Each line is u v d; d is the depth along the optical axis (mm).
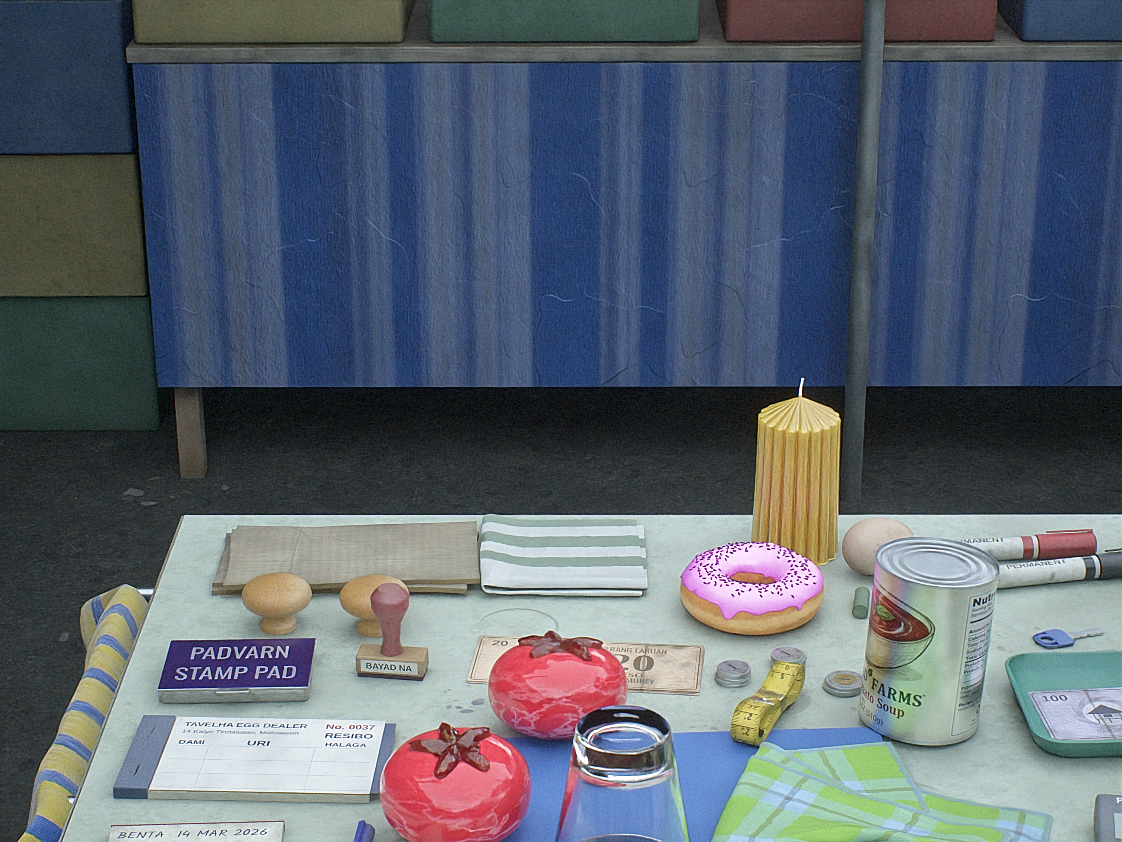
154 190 3599
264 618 1631
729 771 1443
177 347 3702
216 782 1430
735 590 1609
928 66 3509
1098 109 3532
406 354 3703
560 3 3501
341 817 1405
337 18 3514
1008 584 1680
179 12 3513
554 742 1477
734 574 1661
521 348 3697
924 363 3700
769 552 1668
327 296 3665
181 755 1460
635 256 3634
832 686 1541
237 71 3523
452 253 3635
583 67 3515
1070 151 3559
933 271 3638
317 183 3592
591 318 3675
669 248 3628
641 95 3531
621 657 1590
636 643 1609
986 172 3574
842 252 3627
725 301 3662
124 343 3951
